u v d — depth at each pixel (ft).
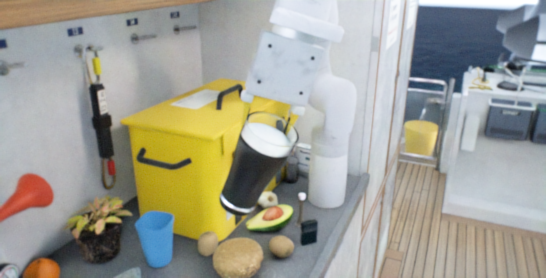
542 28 11.267
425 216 8.976
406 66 5.914
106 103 3.021
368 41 3.647
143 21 3.459
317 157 3.436
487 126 8.188
